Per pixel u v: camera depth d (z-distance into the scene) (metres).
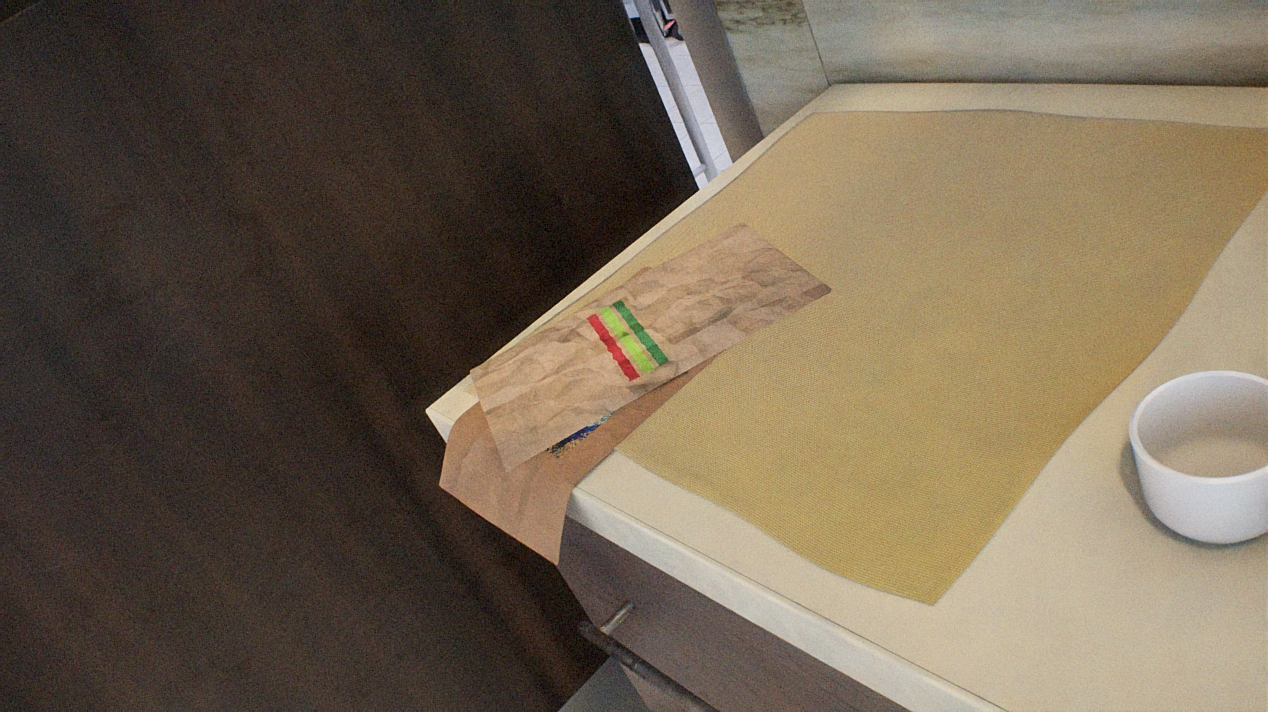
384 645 1.038
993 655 0.408
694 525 0.551
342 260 0.939
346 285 0.946
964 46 0.872
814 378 0.616
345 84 0.911
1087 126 0.731
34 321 0.773
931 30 0.887
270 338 0.906
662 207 1.186
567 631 1.201
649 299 0.780
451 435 0.744
